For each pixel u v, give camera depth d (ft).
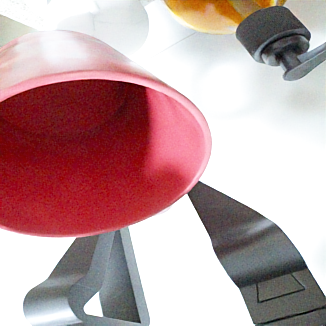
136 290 0.377
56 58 0.229
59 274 0.318
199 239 0.743
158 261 0.804
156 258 0.808
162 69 0.820
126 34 0.504
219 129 0.726
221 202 0.322
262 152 0.669
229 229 0.279
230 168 0.708
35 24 0.784
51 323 0.260
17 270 1.174
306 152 0.618
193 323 0.739
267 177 0.661
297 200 0.625
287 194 0.636
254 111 0.681
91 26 0.463
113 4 0.458
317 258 0.594
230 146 0.710
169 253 0.787
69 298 0.258
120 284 0.379
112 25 0.479
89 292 0.289
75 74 0.194
